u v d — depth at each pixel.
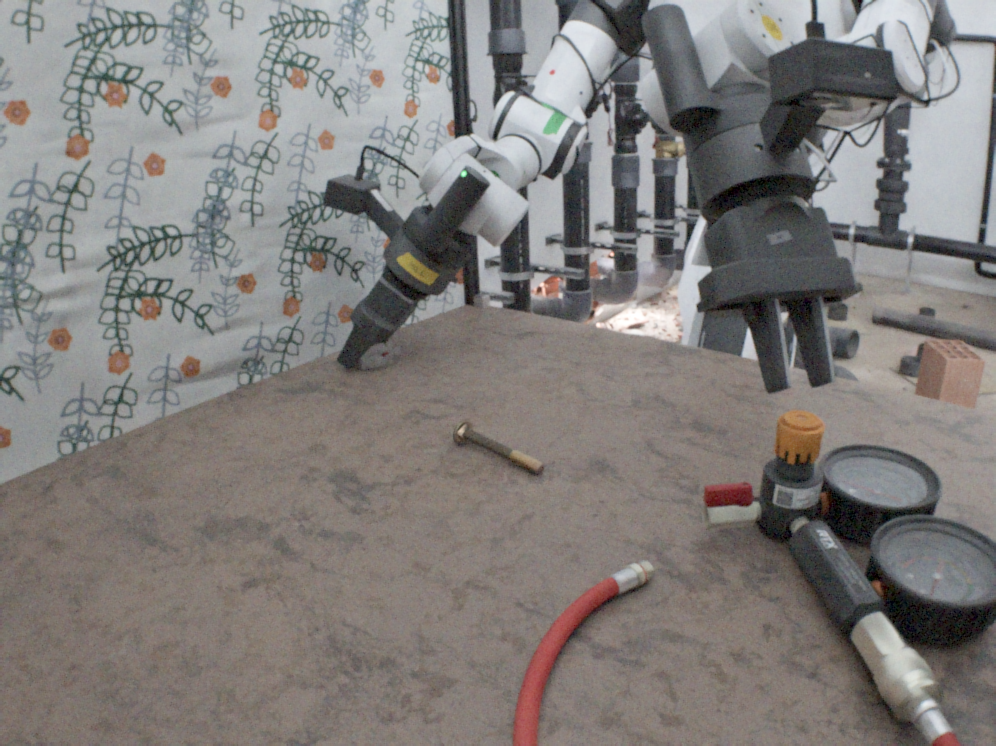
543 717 0.339
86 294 0.620
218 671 0.369
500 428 0.666
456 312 1.043
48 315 0.591
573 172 2.550
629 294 3.068
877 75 0.343
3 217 0.534
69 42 0.538
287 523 0.521
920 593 0.343
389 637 0.401
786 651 0.368
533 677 0.349
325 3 0.754
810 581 0.414
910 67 0.566
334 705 0.348
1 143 0.514
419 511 0.533
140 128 0.623
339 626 0.410
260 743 0.321
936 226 3.774
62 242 0.587
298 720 0.337
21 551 0.474
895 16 0.631
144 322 0.678
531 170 0.876
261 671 0.371
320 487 0.572
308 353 0.864
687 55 0.444
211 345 0.750
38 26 0.510
